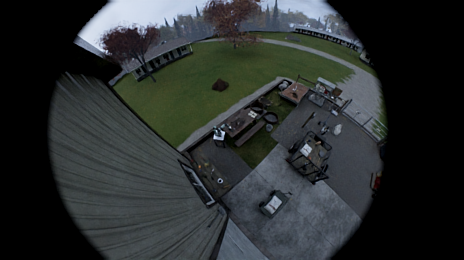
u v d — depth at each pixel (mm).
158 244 375
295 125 4493
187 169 2730
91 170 334
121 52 6144
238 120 4366
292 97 4954
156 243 374
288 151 3707
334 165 2901
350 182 2228
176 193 1137
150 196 672
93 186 295
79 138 334
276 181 3312
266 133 4579
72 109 327
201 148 4760
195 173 2999
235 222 2780
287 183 3161
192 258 449
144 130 1551
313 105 4997
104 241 161
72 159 240
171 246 430
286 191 3008
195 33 37122
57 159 158
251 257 1321
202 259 495
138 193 593
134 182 635
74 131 309
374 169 1853
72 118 306
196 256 491
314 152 3142
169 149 2269
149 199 654
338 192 2266
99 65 605
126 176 594
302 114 4780
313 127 4188
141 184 698
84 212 172
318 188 2677
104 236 178
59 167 155
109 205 315
